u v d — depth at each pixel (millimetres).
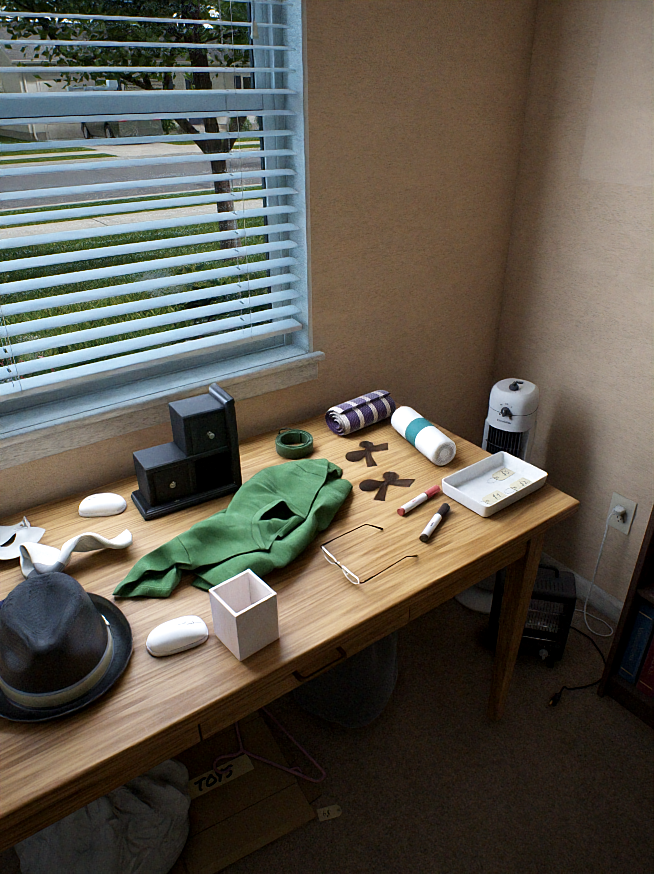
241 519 1255
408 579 1199
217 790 1597
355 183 1613
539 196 1906
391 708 1830
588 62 1663
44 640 924
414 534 1320
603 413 1942
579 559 2186
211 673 1006
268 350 1754
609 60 1616
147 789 1337
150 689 978
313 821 1542
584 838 1497
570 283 1906
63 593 1001
